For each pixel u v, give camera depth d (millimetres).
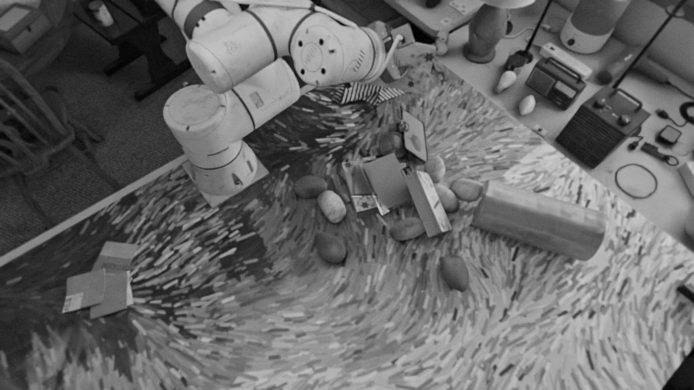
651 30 1654
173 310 1023
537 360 955
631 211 1157
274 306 1026
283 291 1046
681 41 1589
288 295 1040
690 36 1556
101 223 1151
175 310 1023
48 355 970
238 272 1073
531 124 1518
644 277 1057
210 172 1108
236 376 943
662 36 1633
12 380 942
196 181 1167
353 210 1166
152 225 1147
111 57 2805
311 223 1146
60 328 1002
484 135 1304
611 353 962
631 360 954
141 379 941
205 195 1183
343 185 1210
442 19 1840
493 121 1334
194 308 1025
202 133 966
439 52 1695
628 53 1597
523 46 1742
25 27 1701
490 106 1367
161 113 2536
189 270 1077
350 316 1012
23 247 1118
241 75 681
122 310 1024
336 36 652
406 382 934
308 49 668
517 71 1626
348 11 2458
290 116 1352
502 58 1704
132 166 2329
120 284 1042
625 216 1149
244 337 988
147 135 2446
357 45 690
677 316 1005
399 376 940
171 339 987
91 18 2276
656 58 1695
